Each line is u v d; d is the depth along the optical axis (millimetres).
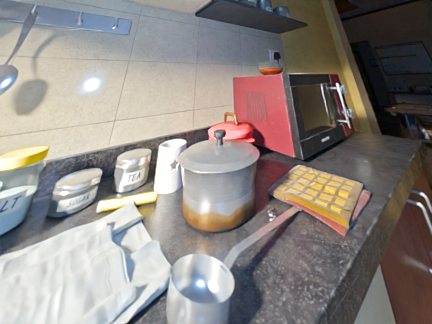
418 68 3993
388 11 4696
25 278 218
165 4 773
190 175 335
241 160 349
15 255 256
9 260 246
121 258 241
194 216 313
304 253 259
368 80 6692
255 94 733
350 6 4598
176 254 264
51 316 188
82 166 477
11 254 255
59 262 238
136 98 627
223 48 958
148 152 492
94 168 440
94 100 556
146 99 645
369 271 257
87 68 575
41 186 425
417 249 421
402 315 309
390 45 4477
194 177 330
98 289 212
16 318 182
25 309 188
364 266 255
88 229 302
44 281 217
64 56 552
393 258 353
